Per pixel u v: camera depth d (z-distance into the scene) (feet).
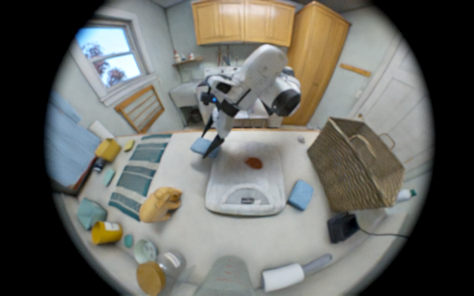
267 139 1.403
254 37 2.860
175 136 1.459
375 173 0.620
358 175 0.423
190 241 0.534
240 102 0.646
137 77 2.145
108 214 0.416
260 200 0.763
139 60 1.910
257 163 1.018
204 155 0.917
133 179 0.846
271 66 0.494
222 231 0.634
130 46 1.299
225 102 0.706
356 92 2.108
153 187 0.850
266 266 0.391
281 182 0.877
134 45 1.383
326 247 0.392
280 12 1.735
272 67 0.500
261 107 2.880
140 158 1.104
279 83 0.697
